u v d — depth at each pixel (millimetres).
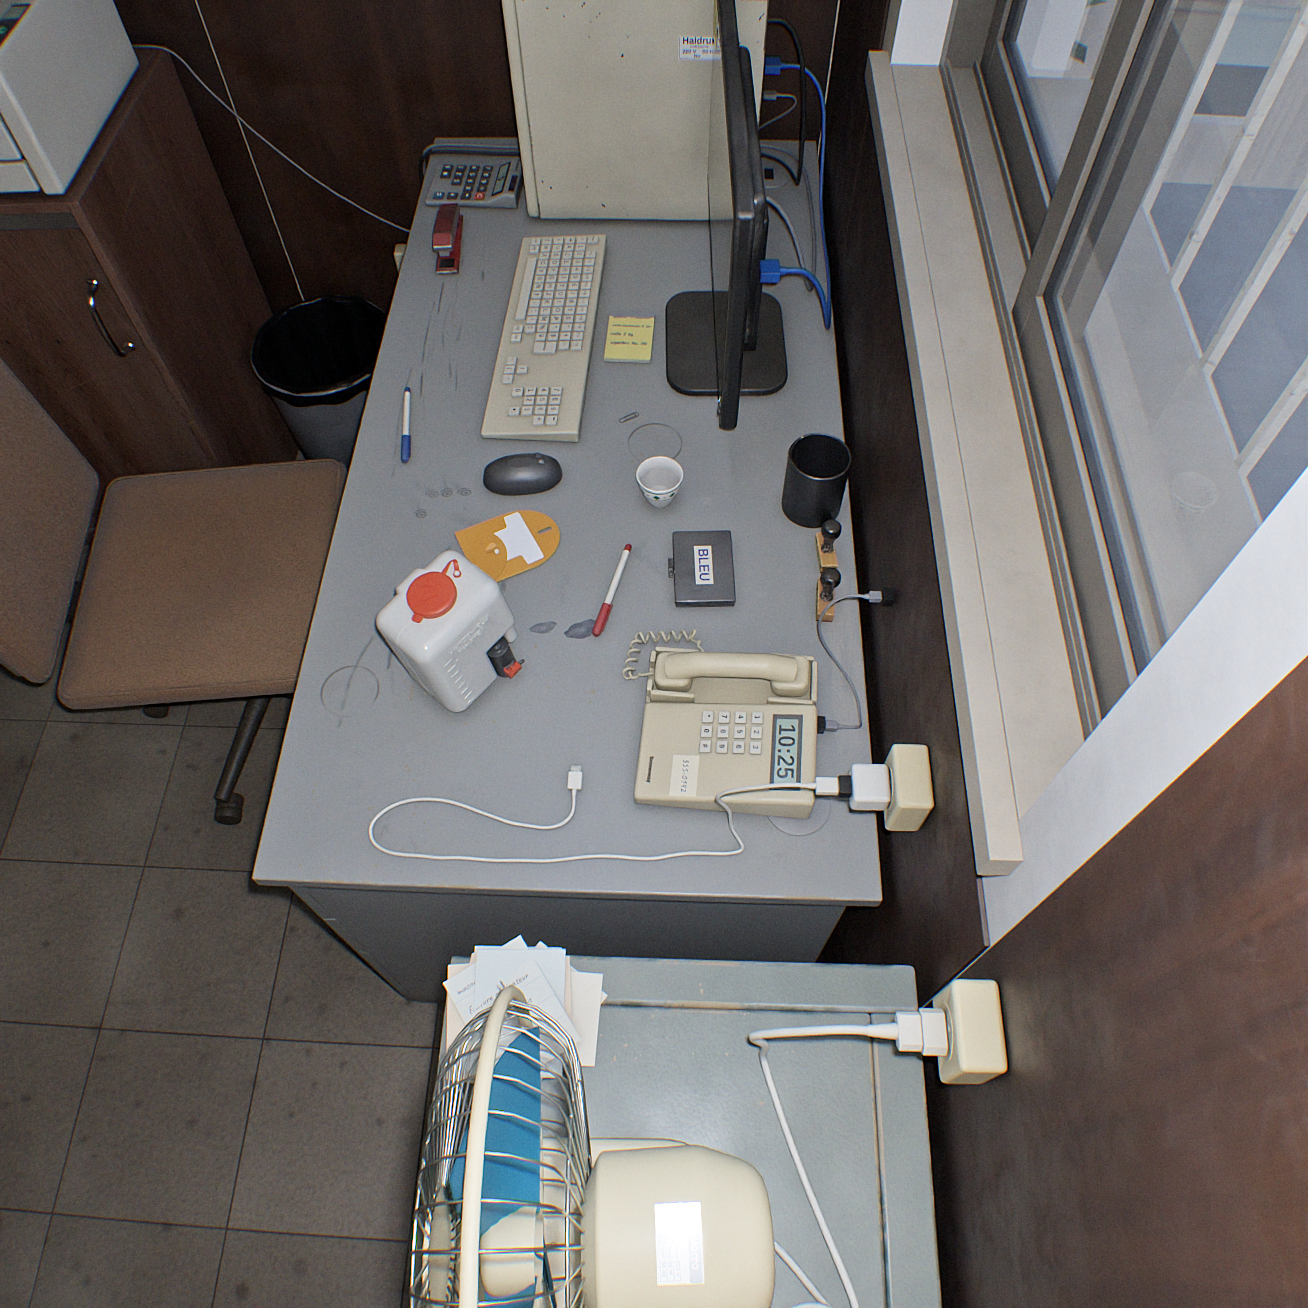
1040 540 843
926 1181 831
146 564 1653
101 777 1966
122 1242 1551
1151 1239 478
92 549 1688
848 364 1475
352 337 2193
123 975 1769
